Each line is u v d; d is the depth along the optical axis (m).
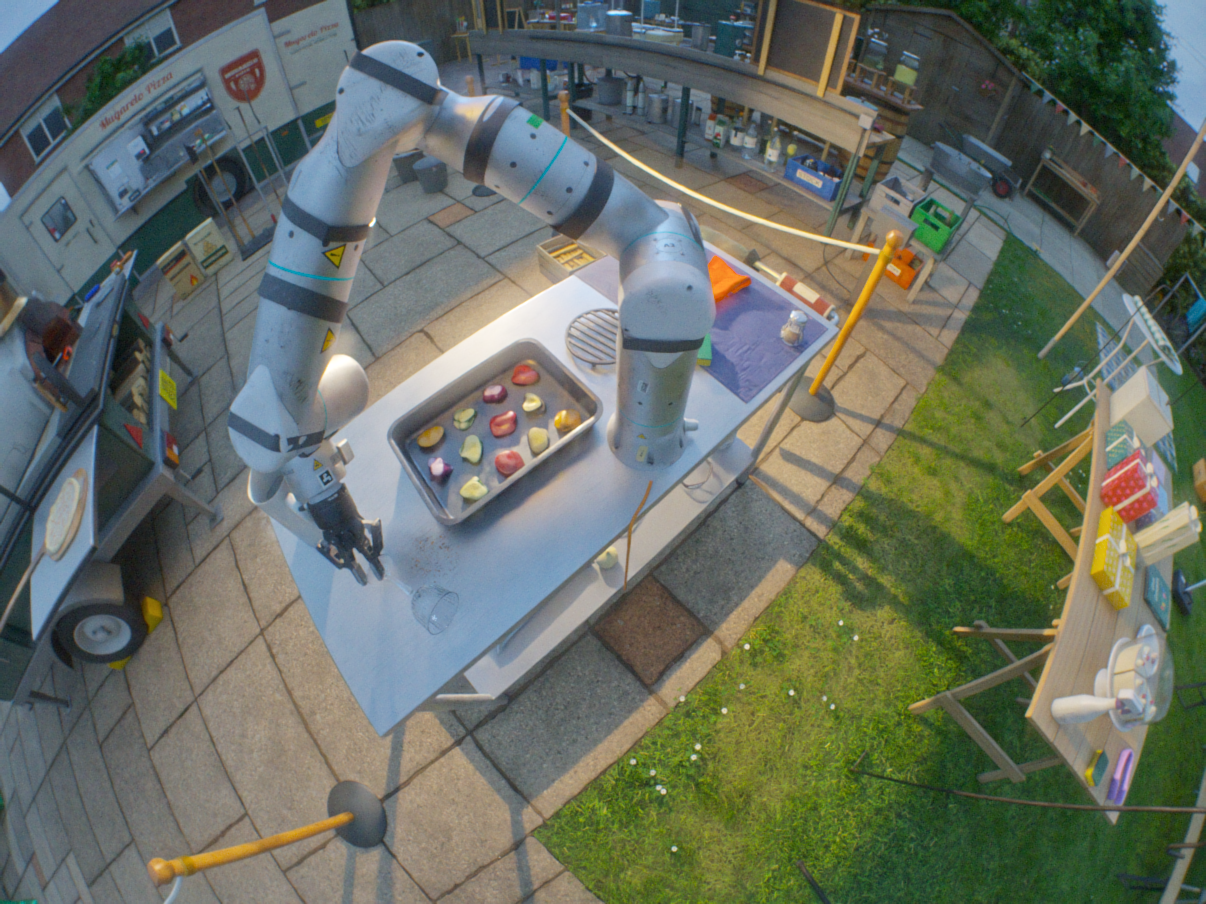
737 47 2.022
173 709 1.183
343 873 1.015
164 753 1.066
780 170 2.642
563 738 1.349
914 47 3.421
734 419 0.880
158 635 1.331
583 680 1.445
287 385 0.374
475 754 1.305
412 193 2.978
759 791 1.261
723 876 1.113
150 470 1.204
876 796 1.218
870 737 1.329
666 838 1.167
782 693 1.423
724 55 2.089
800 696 1.415
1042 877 0.858
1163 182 3.402
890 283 2.530
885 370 2.140
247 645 1.395
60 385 0.632
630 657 1.487
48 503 0.667
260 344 0.344
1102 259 3.944
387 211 2.854
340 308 0.385
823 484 1.811
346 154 0.276
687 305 0.475
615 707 1.405
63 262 1.726
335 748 1.255
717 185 2.998
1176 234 2.382
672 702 1.415
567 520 0.775
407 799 1.202
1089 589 0.823
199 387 2.051
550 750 1.328
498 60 5.368
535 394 0.881
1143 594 0.795
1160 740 1.017
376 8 4.249
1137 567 0.840
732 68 2.066
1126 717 0.532
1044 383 2.230
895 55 3.739
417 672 0.643
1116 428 1.032
